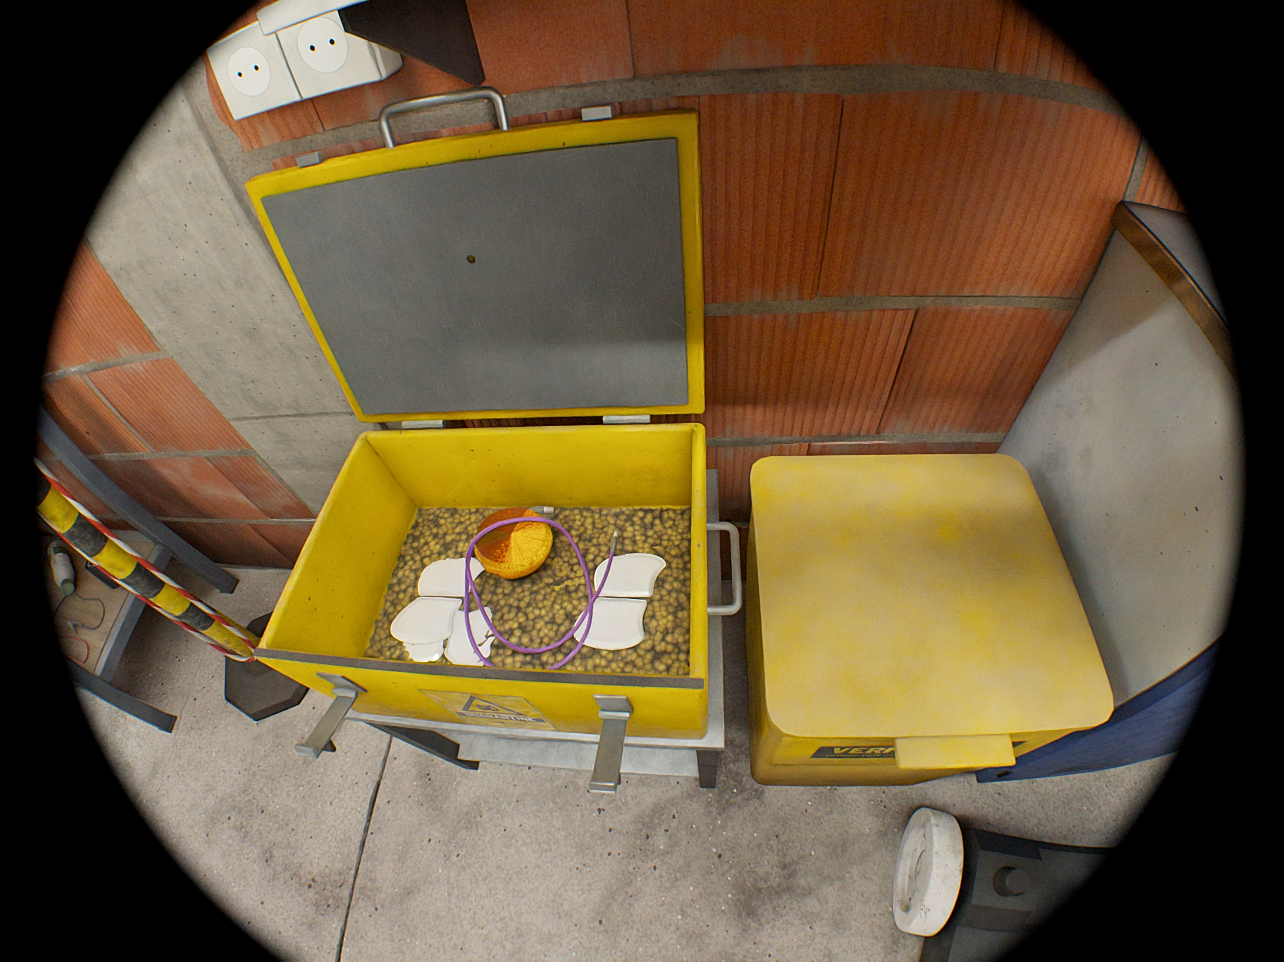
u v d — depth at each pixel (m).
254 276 0.620
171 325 0.687
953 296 0.608
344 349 0.625
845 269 0.592
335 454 0.907
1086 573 0.585
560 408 0.667
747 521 1.021
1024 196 0.500
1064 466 0.632
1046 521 0.607
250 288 0.634
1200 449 0.407
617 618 0.678
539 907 0.868
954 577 0.564
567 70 0.451
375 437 0.707
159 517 1.212
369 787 1.021
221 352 0.726
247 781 1.038
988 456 0.675
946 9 0.378
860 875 0.846
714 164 0.513
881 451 0.832
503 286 0.554
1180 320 0.422
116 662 0.992
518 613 0.703
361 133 0.500
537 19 0.418
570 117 0.485
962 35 0.393
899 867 0.821
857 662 0.522
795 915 0.820
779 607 0.574
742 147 0.497
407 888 0.898
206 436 0.927
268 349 0.718
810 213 0.544
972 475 0.645
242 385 0.780
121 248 0.580
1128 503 0.514
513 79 0.459
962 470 0.651
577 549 0.739
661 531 0.760
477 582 0.739
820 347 0.682
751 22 0.411
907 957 0.749
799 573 0.590
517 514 0.735
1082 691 0.470
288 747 1.083
